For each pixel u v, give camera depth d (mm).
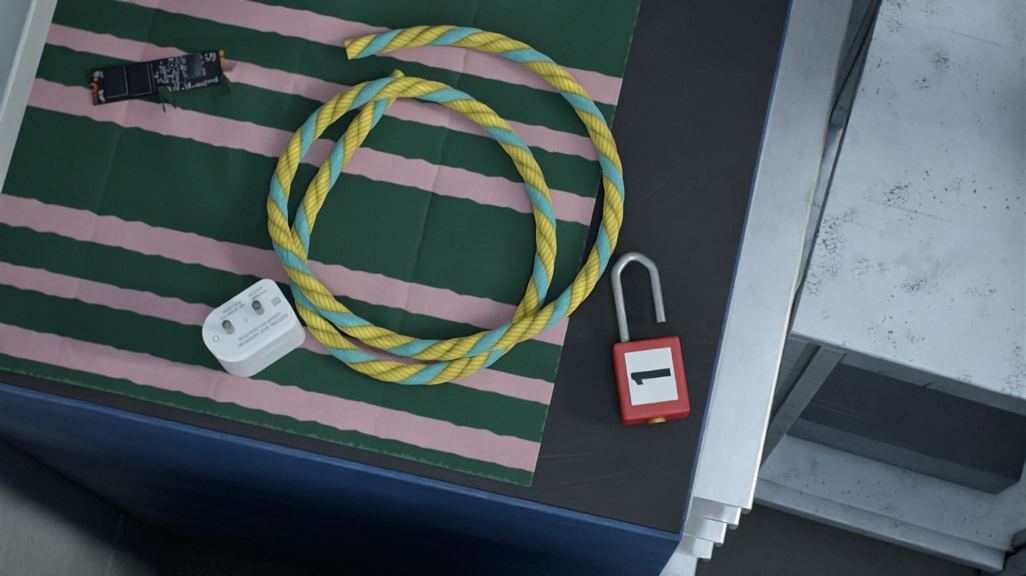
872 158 1324
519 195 1173
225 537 1864
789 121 1203
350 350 1143
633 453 1139
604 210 1162
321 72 1192
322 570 1999
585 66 1191
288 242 1148
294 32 1197
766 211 1191
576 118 1183
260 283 1101
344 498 1305
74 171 1181
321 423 1145
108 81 1190
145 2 1205
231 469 1289
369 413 1146
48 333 1159
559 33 1195
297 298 1150
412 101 1187
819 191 2055
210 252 1169
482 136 1181
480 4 1200
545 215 1158
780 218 1189
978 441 1892
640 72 1191
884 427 1897
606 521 1135
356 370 1146
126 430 1210
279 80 1190
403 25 1198
